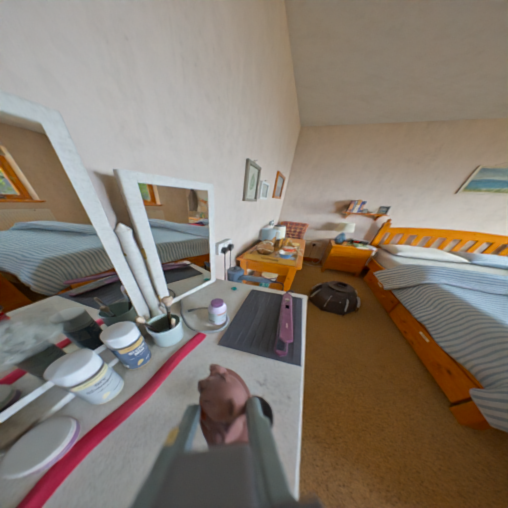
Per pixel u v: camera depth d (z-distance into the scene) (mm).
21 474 189
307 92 1205
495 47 797
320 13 703
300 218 2291
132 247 317
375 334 1179
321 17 717
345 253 1987
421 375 905
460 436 667
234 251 1072
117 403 278
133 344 291
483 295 983
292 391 312
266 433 103
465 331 788
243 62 554
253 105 705
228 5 427
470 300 909
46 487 195
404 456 603
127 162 326
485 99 1158
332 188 1982
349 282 1964
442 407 763
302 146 1835
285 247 1247
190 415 125
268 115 883
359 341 1108
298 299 610
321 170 1911
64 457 218
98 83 253
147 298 403
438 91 1111
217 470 57
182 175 466
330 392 794
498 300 935
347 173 1859
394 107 1315
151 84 321
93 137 268
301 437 635
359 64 941
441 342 828
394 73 987
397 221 1987
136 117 315
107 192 310
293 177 2031
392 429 675
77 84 234
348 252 1970
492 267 1599
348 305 1321
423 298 1079
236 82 554
